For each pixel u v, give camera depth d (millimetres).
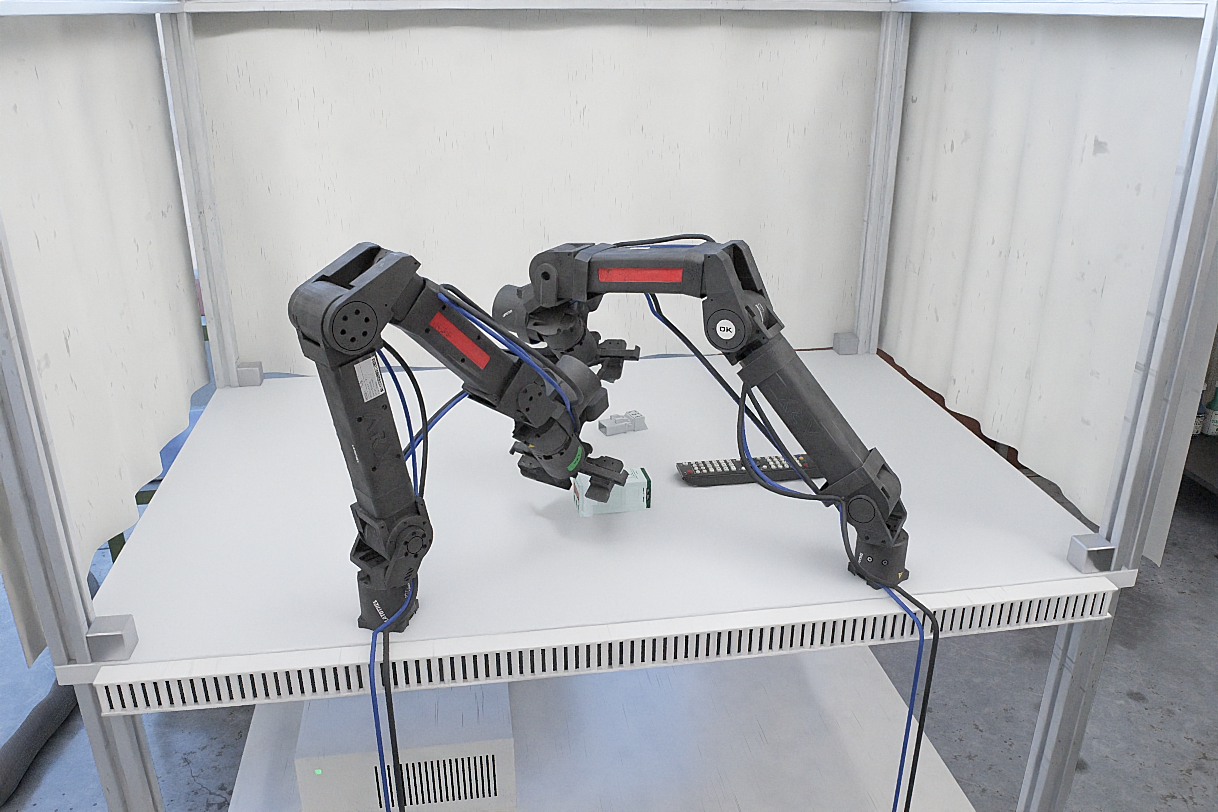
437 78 1678
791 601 1138
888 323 1941
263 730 1804
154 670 1016
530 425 1168
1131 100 1193
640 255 1176
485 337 1060
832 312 1964
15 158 1046
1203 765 2031
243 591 1153
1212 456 3030
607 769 1719
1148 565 2785
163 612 1111
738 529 1296
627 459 1496
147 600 1133
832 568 1205
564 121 1745
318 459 1493
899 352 1884
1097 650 1254
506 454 1511
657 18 1702
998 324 1527
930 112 1702
